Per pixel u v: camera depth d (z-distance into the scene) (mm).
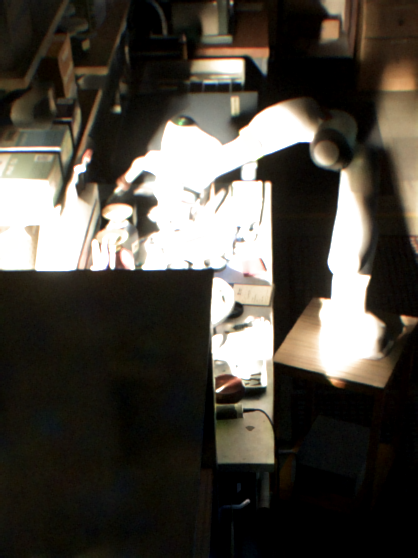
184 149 2615
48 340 973
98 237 2758
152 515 780
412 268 4581
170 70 4398
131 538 761
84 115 2149
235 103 3779
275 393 2941
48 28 1808
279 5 5952
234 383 2328
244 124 3623
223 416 2261
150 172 3394
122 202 3088
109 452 840
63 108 2015
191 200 3220
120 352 953
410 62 6063
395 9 5838
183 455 834
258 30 4644
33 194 1782
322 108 2474
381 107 6052
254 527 2432
